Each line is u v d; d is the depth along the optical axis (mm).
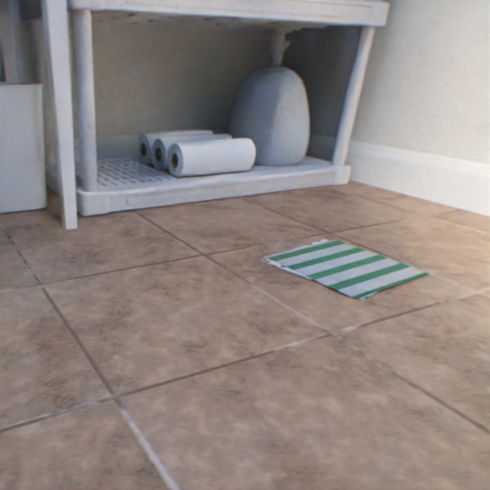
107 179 1230
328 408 497
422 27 1208
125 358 579
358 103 1426
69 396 512
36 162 1100
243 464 427
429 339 624
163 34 1451
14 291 747
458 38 1137
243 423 476
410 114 1286
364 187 1405
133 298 727
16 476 413
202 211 1161
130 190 1134
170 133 1396
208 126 1668
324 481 410
